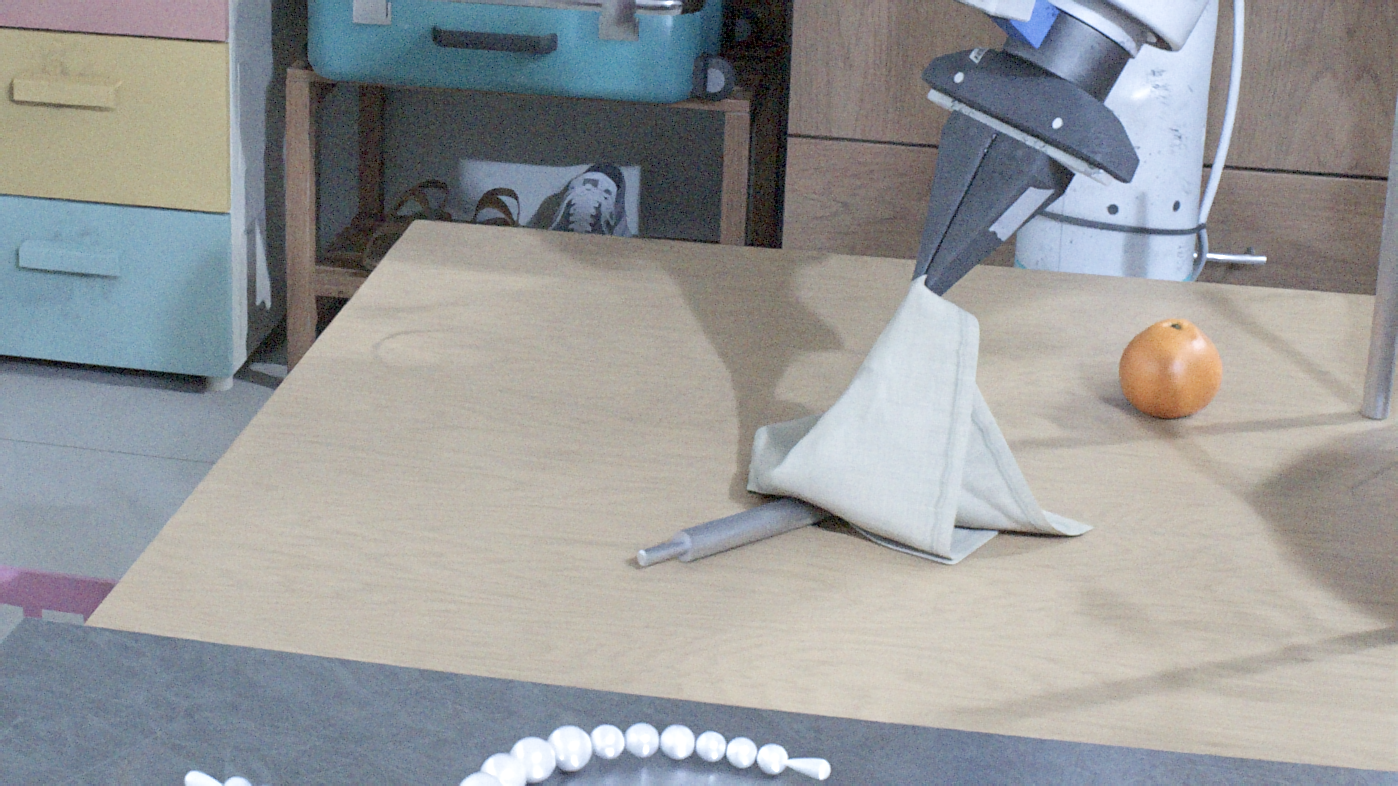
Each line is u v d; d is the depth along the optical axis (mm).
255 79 3563
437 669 1199
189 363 3559
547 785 1020
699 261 1754
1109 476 1403
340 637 1230
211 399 3565
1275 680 1174
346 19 3364
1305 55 2971
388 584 1285
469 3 3315
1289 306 1660
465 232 1814
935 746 1044
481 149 3873
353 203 3948
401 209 3930
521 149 3857
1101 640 1217
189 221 3506
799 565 1303
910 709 1157
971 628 1233
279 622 1245
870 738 1052
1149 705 1155
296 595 1273
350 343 1607
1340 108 2975
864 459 1312
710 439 1460
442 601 1267
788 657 1207
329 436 1466
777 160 3706
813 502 1325
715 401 1514
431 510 1370
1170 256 1792
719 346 1600
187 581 1288
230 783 998
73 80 3482
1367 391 1474
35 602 1989
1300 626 1226
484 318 1649
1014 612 1248
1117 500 1373
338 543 1331
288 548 1325
